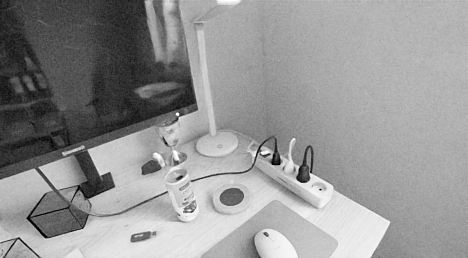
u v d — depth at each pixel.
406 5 0.491
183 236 0.435
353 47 0.639
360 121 0.705
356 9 0.590
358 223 0.455
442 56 0.469
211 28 0.734
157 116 0.444
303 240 0.422
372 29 0.577
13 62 0.265
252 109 1.005
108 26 0.335
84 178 0.581
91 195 0.519
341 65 0.691
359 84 0.666
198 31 0.618
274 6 0.812
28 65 0.276
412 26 0.498
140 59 0.389
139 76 0.396
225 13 0.751
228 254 0.397
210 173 0.627
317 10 0.685
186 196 0.433
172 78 0.445
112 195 0.534
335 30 0.664
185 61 0.455
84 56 0.322
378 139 0.675
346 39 0.647
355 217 0.471
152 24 0.386
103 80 0.353
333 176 0.876
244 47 0.861
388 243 0.761
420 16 0.476
